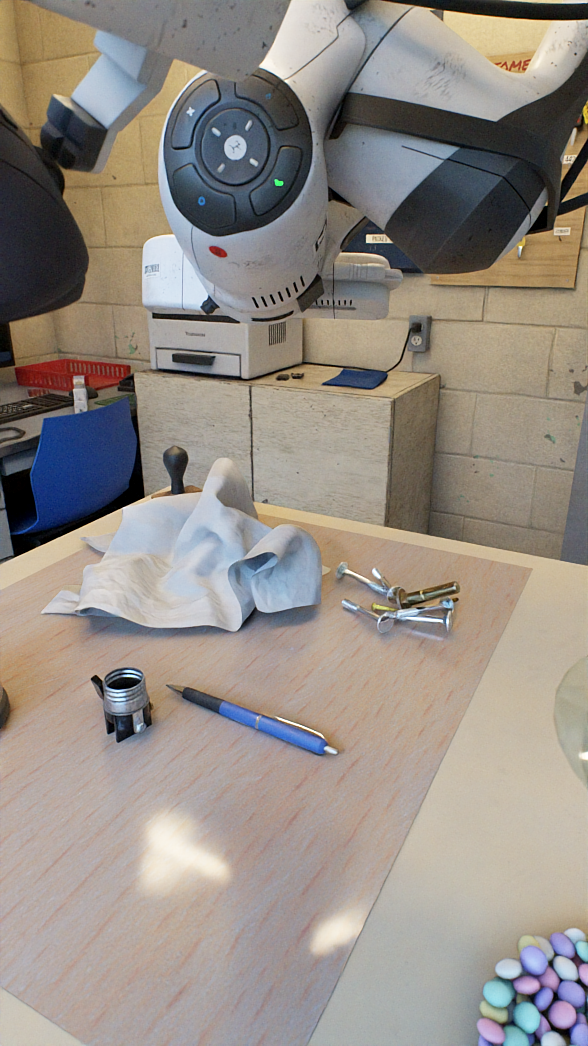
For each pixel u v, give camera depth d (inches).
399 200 14.01
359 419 71.12
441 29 13.25
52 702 19.20
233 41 9.13
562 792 16.09
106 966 12.17
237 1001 11.61
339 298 19.97
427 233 14.07
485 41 68.92
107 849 14.53
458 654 21.49
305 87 12.04
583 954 11.72
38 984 11.87
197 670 20.66
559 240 71.21
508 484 82.97
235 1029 11.20
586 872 14.04
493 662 21.12
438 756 17.19
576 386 75.67
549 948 11.80
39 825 15.13
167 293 19.97
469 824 15.20
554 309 74.13
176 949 12.47
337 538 29.99
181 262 19.88
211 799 15.85
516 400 79.22
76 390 82.93
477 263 14.68
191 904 13.32
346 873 13.98
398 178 13.69
